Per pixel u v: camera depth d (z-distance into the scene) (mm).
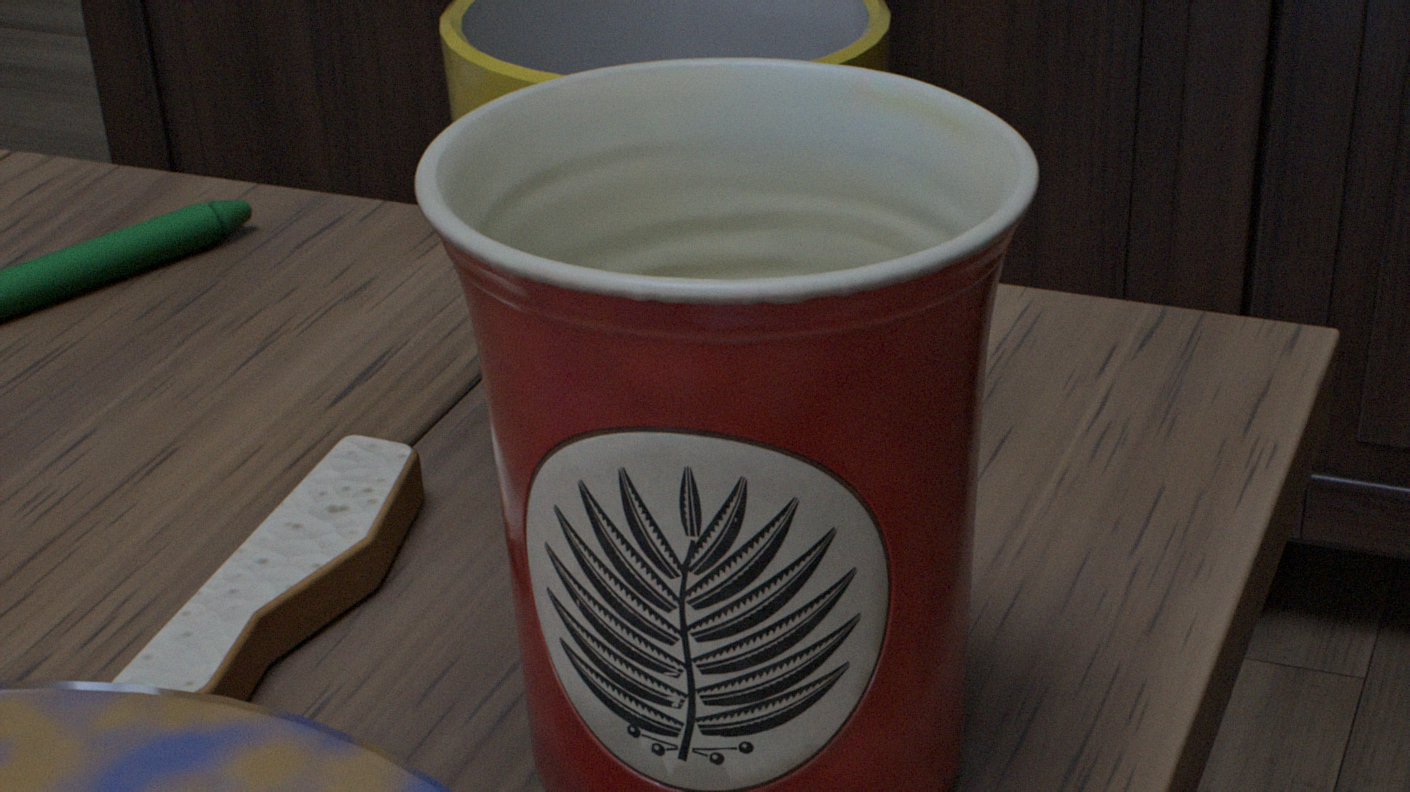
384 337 542
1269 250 1625
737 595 340
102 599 447
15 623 440
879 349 322
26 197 609
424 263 576
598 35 486
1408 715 1762
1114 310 557
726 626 343
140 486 483
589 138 370
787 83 376
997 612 446
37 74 2882
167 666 406
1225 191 1611
